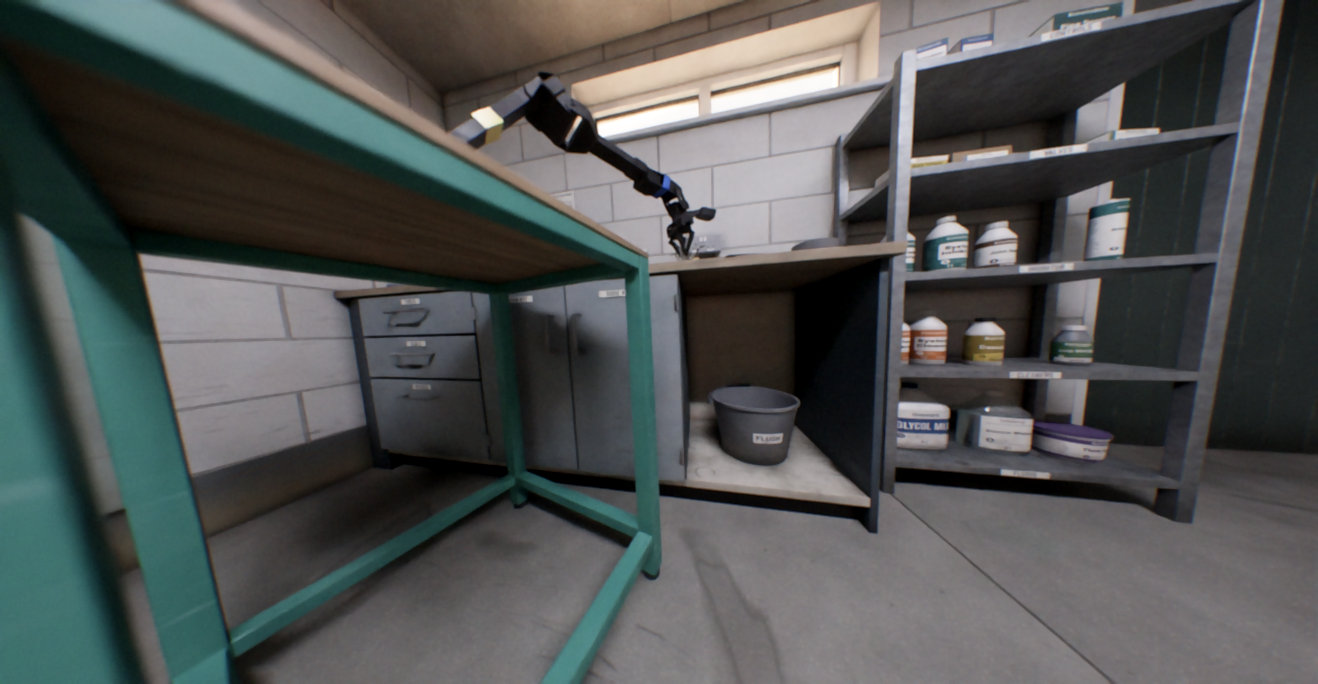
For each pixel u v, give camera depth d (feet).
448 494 2.498
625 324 2.078
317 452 2.613
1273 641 1.208
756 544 1.826
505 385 2.135
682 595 1.490
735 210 3.262
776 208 3.154
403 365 2.674
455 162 0.576
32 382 0.245
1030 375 2.020
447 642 1.293
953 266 2.232
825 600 1.442
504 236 1.068
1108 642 1.221
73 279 0.812
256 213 0.818
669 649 1.240
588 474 2.390
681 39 3.200
